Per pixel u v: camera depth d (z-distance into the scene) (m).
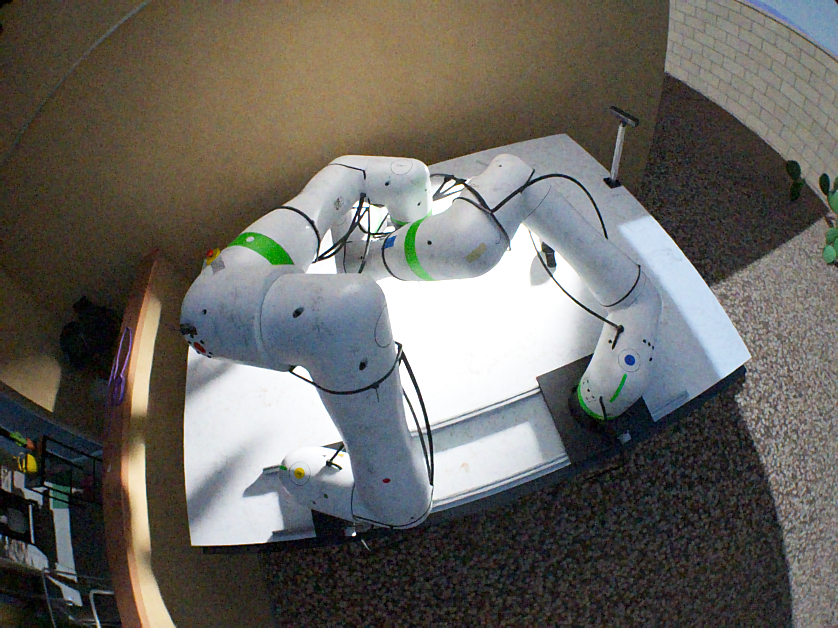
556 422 0.782
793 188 1.776
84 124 0.818
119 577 0.630
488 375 0.912
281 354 0.340
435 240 0.546
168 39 0.760
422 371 0.957
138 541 0.788
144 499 0.933
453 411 0.881
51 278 1.282
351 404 0.361
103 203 1.178
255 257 0.409
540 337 0.935
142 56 0.755
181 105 1.031
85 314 1.459
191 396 1.076
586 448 0.731
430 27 1.107
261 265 0.378
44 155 0.768
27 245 1.019
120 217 1.292
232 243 0.424
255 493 0.852
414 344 1.006
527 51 1.271
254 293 0.328
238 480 0.881
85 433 1.584
